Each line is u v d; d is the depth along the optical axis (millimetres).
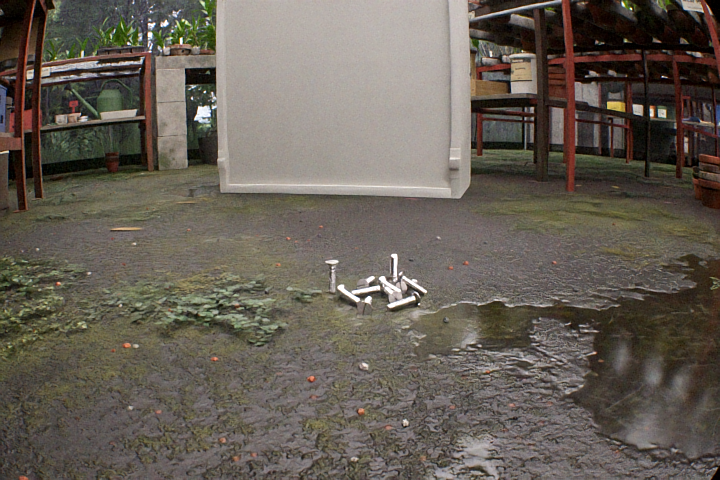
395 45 1242
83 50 3008
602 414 268
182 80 2766
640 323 404
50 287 522
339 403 305
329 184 1393
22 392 283
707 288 481
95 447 238
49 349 362
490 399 302
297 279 577
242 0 1347
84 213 1164
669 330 379
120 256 694
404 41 1232
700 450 199
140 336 404
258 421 282
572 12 1708
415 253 693
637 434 238
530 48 2535
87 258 682
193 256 692
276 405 302
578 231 832
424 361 362
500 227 874
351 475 232
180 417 282
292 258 675
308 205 1174
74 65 2619
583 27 1980
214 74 3573
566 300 481
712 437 206
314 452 252
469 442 257
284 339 406
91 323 428
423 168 1296
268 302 471
